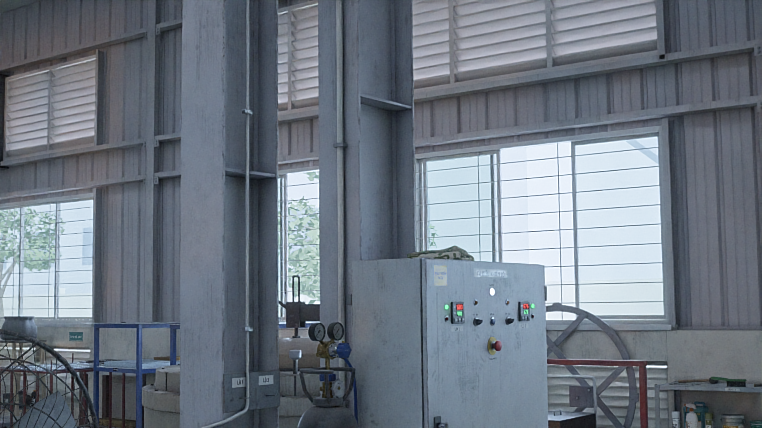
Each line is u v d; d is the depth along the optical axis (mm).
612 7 9676
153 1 13494
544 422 4133
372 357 3647
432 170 10706
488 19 10499
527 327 4069
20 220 15123
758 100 8669
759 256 8743
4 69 15554
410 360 3548
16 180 15387
